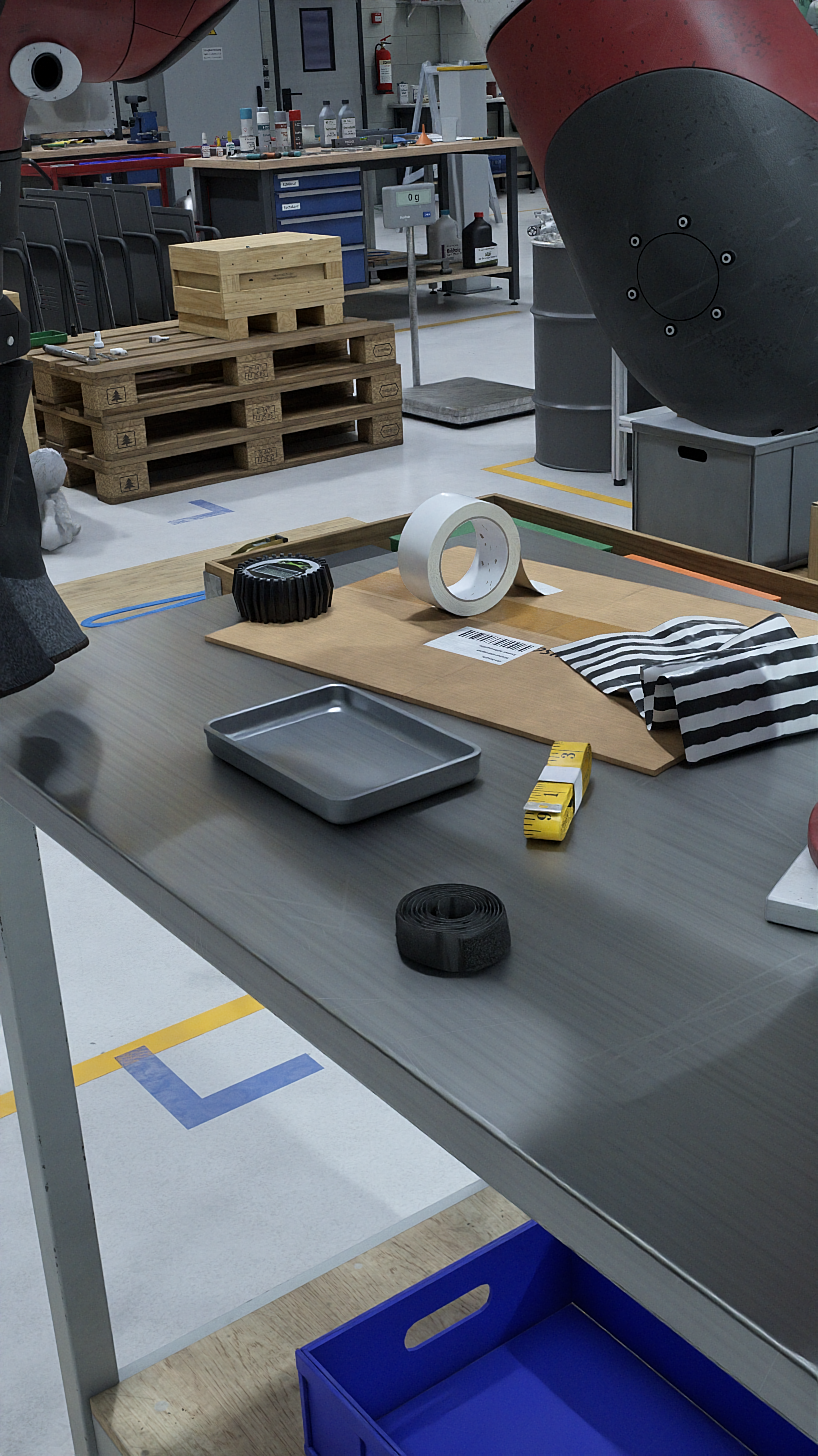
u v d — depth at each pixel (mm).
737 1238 596
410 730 1033
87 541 4889
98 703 1133
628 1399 1379
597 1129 660
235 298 5557
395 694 1114
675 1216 609
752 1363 560
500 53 588
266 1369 1446
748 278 565
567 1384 1397
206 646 1234
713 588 1306
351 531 3613
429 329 8368
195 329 5762
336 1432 1289
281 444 5600
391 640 1214
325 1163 2074
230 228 8313
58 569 4626
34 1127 1311
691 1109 669
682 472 3828
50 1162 1329
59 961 2579
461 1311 1501
